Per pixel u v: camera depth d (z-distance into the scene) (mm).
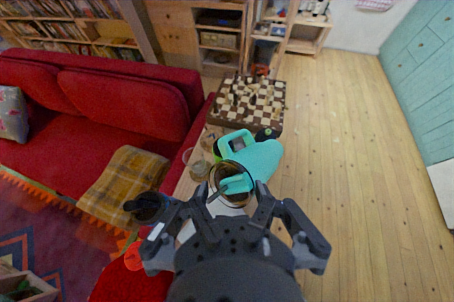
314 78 1892
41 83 783
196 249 92
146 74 738
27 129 948
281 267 79
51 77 781
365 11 1801
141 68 760
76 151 910
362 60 2107
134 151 789
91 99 731
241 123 576
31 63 776
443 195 1019
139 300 608
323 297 831
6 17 1602
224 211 441
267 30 1316
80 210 1108
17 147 932
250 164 192
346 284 857
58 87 818
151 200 275
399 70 1656
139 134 962
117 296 615
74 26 1484
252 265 59
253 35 1280
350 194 1137
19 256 942
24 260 931
